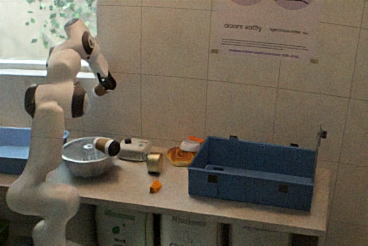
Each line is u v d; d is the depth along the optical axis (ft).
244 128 7.327
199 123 7.344
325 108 7.049
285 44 6.594
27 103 4.891
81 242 7.300
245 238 7.270
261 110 7.153
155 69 6.936
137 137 7.548
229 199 6.506
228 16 6.441
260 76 6.880
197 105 7.192
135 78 7.030
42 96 4.907
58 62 4.973
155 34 6.651
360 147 7.318
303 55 6.656
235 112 7.204
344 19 6.339
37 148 4.765
